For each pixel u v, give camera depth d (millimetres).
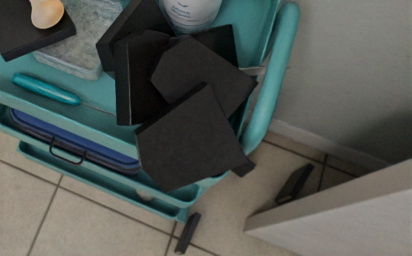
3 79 750
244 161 596
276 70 618
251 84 632
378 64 901
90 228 1301
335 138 1283
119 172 950
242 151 596
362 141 1231
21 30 676
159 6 780
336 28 855
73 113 726
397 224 670
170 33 728
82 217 1312
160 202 1222
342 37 872
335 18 831
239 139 644
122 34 681
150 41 667
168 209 1215
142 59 654
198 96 595
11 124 1015
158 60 632
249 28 777
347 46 890
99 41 690
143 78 650
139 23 699
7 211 1322
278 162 1361
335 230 846
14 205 1328
